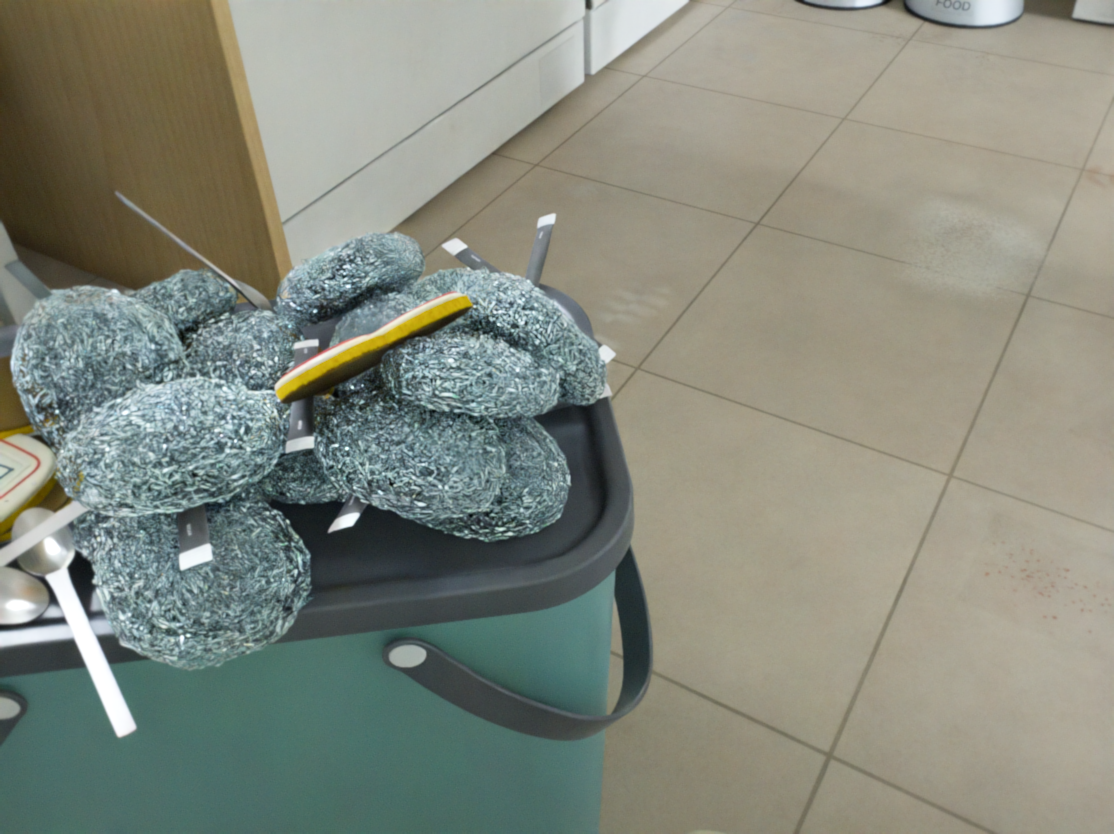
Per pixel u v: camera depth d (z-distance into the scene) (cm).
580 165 142.1
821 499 93.8
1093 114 148.7
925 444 98.8
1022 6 176.0
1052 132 145.0
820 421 101.7
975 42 169.1
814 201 133.0
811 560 88.5
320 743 50.9
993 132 145.6
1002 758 74.3
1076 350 108.7
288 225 111.4
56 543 45.7
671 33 175.8
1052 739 75.3
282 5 100.0
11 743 47.4
